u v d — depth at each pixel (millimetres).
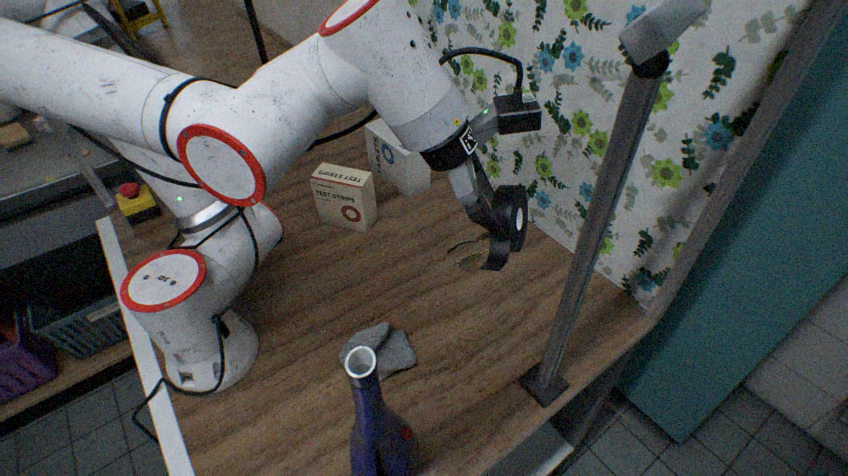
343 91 407
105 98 371
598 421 1501
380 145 1069
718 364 1103
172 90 367
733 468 1388
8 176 1094
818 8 452
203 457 667
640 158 716
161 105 364
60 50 384
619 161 413
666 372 1259
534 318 830
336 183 927
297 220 1041
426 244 975
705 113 604
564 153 844
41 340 1484
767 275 908
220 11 4571
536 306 850
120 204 1014
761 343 985
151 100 365
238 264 714
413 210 1056
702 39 568
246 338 766
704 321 1081
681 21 322
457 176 454
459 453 663
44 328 1350
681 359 1193
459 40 950
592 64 713
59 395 1614
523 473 1182
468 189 445
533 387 721
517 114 432
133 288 631
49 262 1557
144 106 366
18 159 1146
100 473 1421
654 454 1422
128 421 1540
